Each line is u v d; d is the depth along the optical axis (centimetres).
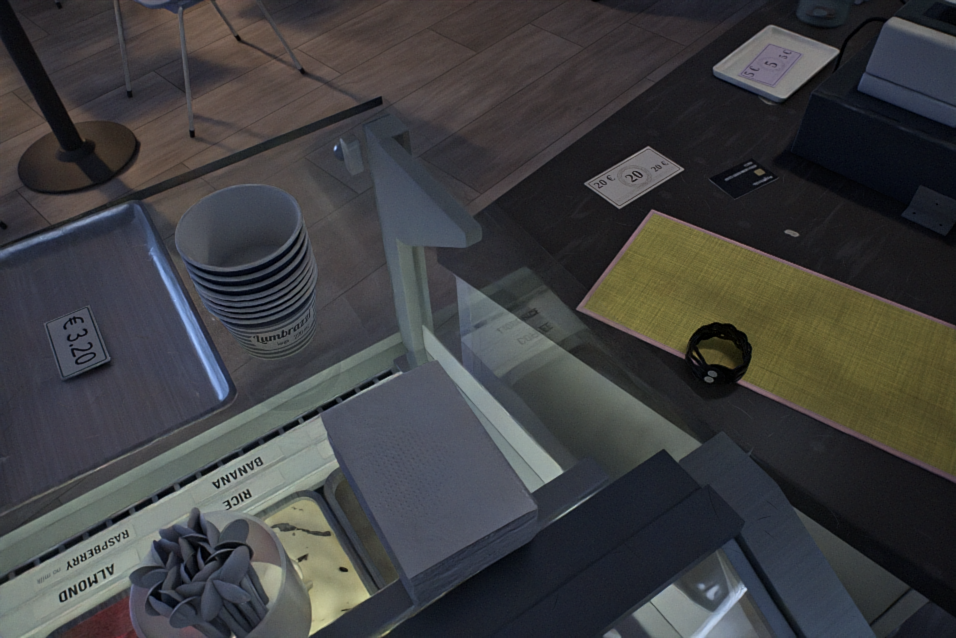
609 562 46.2
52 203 252.4
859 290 94.0
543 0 329.8
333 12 329.0
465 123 273.7
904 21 96.0
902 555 72.6
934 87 96.2
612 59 297.7
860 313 91.7
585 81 288.5
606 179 109.5
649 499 50.0
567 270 98.2
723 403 84.3
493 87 287.9
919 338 88.9
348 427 47.3
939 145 96.0
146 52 312.6
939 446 79.7
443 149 264.3
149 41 318.3
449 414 47.7
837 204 104.6
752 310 92.5
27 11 338.6
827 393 84.4
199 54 310.3
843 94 103.2
